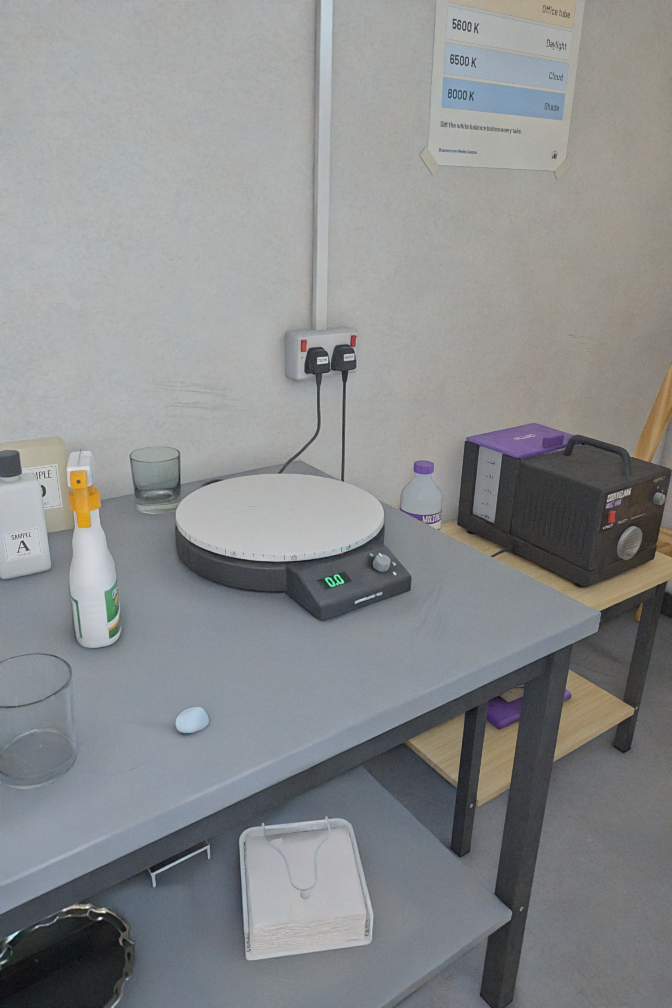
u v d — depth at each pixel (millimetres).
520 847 1098
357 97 1336
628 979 1293
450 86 1443
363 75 1329
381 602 973
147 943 1077
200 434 1370
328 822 1214
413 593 998
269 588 972
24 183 1072
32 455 1097
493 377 1782
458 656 861
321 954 1068
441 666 842
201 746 709
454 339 1667
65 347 1179
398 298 1537
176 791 655
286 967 1049
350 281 1454
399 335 1570
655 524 1585
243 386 1390
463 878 1195
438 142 1468
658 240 1987
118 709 757
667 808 1666
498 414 1836
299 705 770
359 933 1082
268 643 877
